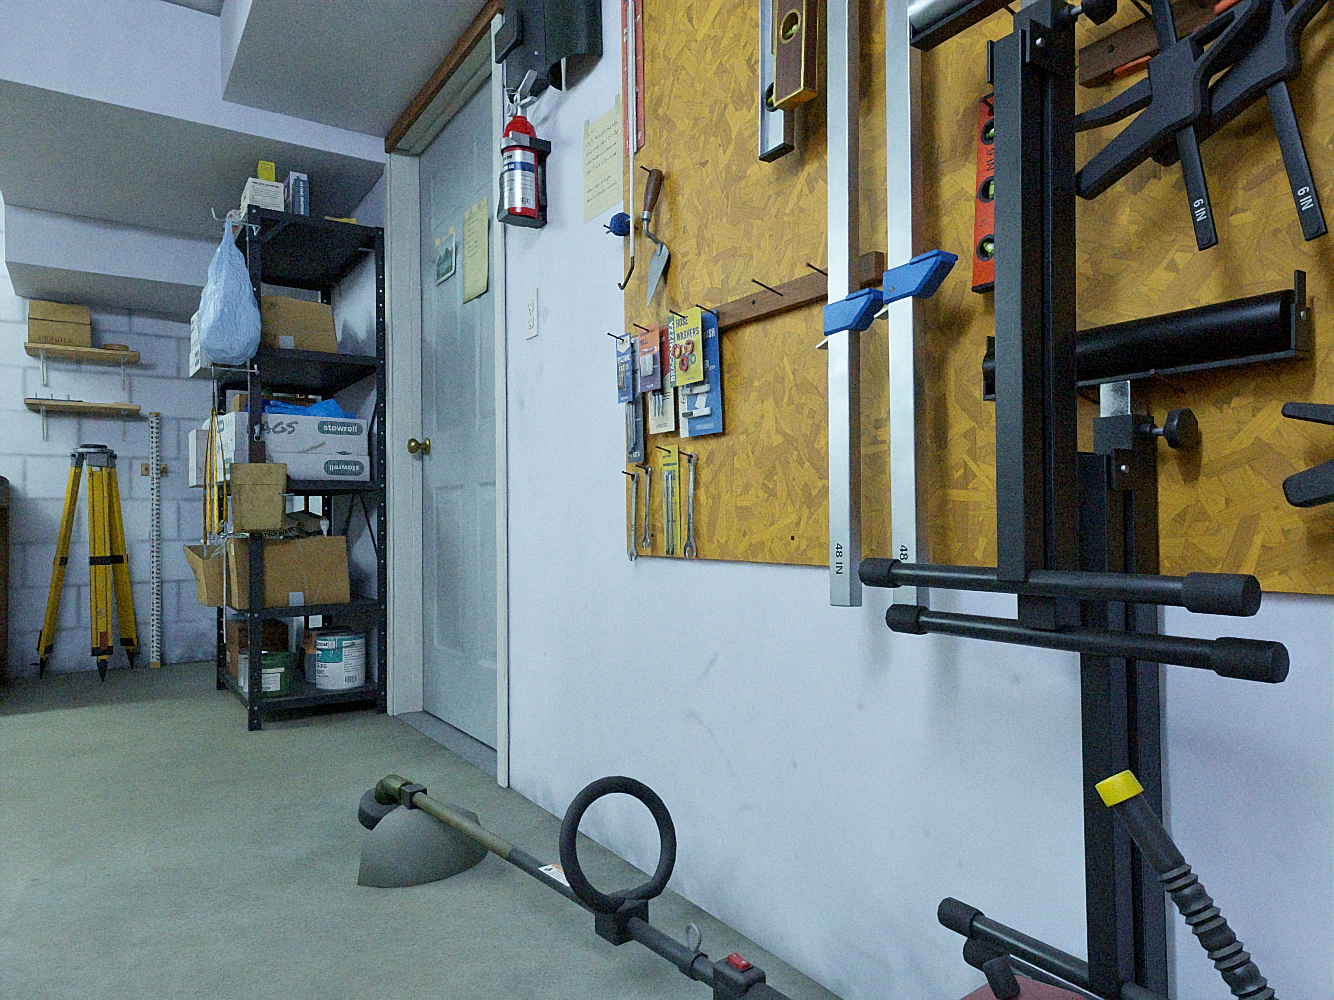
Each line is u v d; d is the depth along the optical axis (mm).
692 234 1579
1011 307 822
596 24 1868
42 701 3522
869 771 1233
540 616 2141
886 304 1077
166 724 3077
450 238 2961
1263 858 825
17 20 2627
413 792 1804
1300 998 802
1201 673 868
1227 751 849
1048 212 833
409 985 1329
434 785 2317
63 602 4196
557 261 2064
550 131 2095
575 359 1987
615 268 1835
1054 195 835
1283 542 800
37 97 2712
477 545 2760
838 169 1158
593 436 1915
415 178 3225
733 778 1494
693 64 1577
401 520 3180
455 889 1666
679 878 1631
